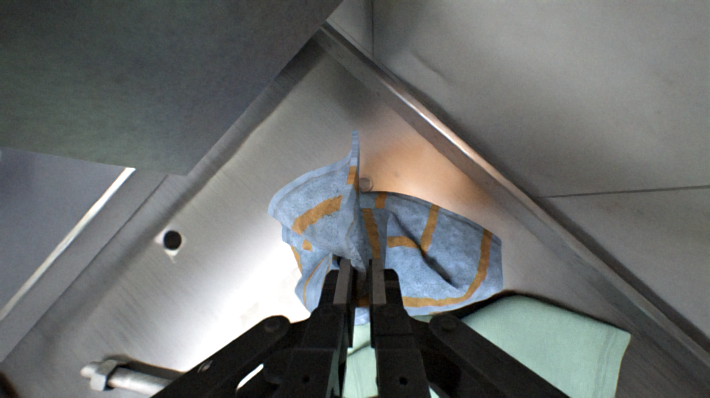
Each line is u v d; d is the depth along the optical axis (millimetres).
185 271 354
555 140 253
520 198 269
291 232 318
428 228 303
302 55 347
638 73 157
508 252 316
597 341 296
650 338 299
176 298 354
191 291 352
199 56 87
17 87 59
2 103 59
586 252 262
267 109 350
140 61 74
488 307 300
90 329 364
